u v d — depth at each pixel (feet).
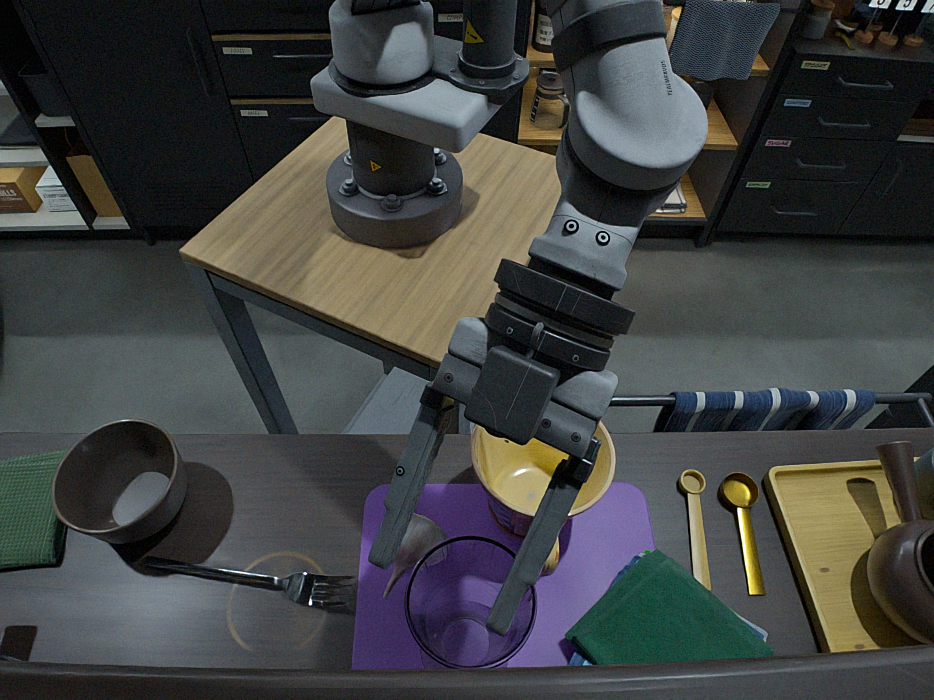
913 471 1.582
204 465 1.783
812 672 0.190
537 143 5.447
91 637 1.476
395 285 2.211
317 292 2.181
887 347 5.724
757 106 5.107
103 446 1.652
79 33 4.389
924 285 6.274
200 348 5.495
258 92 4.866
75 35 4.399
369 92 1.893
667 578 1.530
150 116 5.001
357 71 1.867
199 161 5.394
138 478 1.726
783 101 5.047
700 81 6.173
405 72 1.880
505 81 1.919
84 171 5.650
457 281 2.232
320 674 0.189
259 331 5.635
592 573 1.615
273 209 2.456
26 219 6.058
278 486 1.750
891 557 1.458
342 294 2.178
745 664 0.193
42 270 6.058
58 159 5.432
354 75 1.885
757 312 5.952
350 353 5.506
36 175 6.106
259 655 1.470
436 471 1.795
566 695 0.185
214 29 4.427
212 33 4.476
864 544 1.660
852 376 5.496
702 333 5.764
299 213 2.444
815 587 1.585
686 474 1.788
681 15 4.404
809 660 0.193
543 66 4.846
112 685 0.182
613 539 1.675
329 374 5.358
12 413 5.010
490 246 2.351
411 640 1.500
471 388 0.935
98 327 5.614
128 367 5.342
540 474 1.766
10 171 5.879
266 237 2.352
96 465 1.658
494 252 2.331
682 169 0.829
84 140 5.213
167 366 5.361
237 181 5.591
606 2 0.778
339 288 2.195
